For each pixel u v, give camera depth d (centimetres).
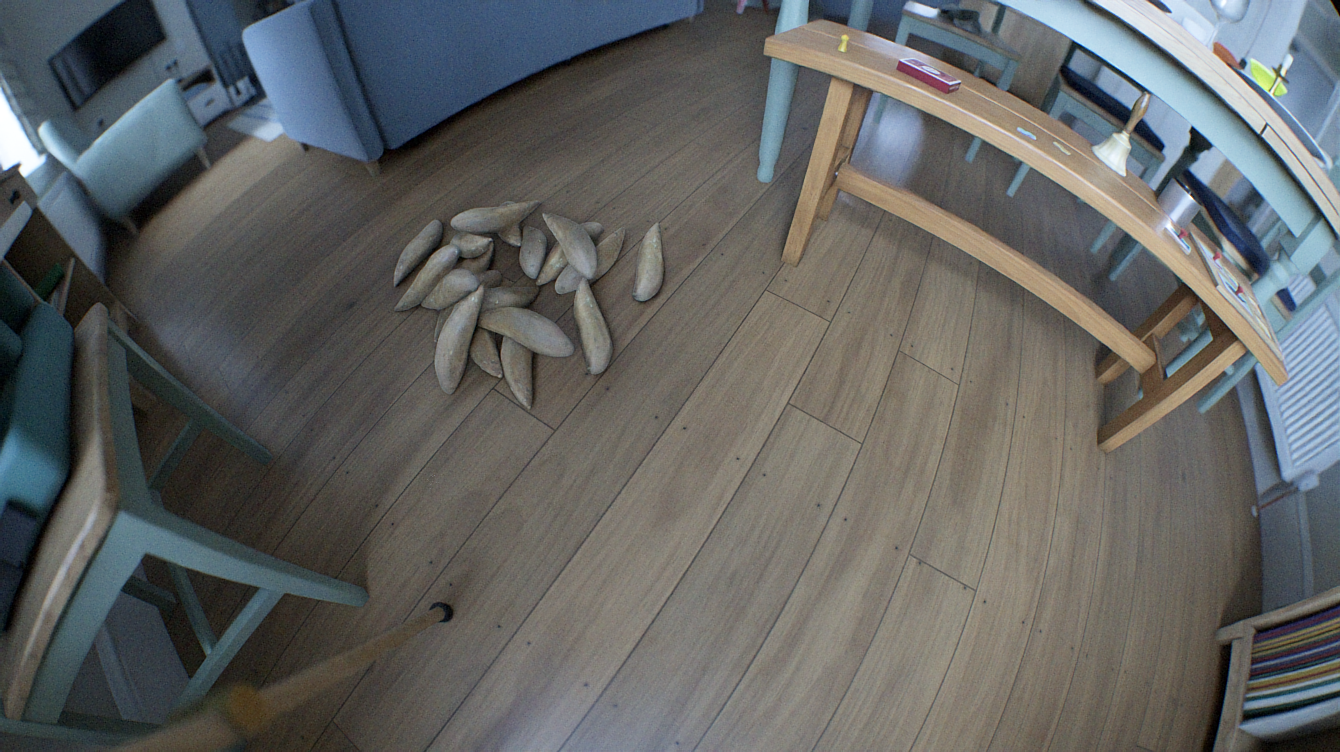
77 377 20.9
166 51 136.1
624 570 59.3
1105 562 55.5
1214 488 59.9
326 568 56.5
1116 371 71.2
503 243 93.2
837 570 59.0
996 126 43.6
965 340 81.2
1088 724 40.5
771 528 62.5
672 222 96.5
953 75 54.2
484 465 66.9
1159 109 112.0
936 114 48.0
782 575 58.9
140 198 113.2
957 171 119.7
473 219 81.9
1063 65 87.8
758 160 112.2
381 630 52.6
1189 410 72.8
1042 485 64.4
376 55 83.5
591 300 76.8
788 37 54.3
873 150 120.7
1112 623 49.2
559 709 49.1
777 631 54.9
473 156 114.9
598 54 163.2
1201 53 19.8
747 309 83.4
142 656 34.0
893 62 52.7
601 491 65.2
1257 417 64.3
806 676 51.4
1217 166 101.5
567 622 55.4
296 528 59.3
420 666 50.6
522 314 68.4
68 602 12.5
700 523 62.9
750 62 159.8
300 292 87.8
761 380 75.3
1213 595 46.0
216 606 49.8
